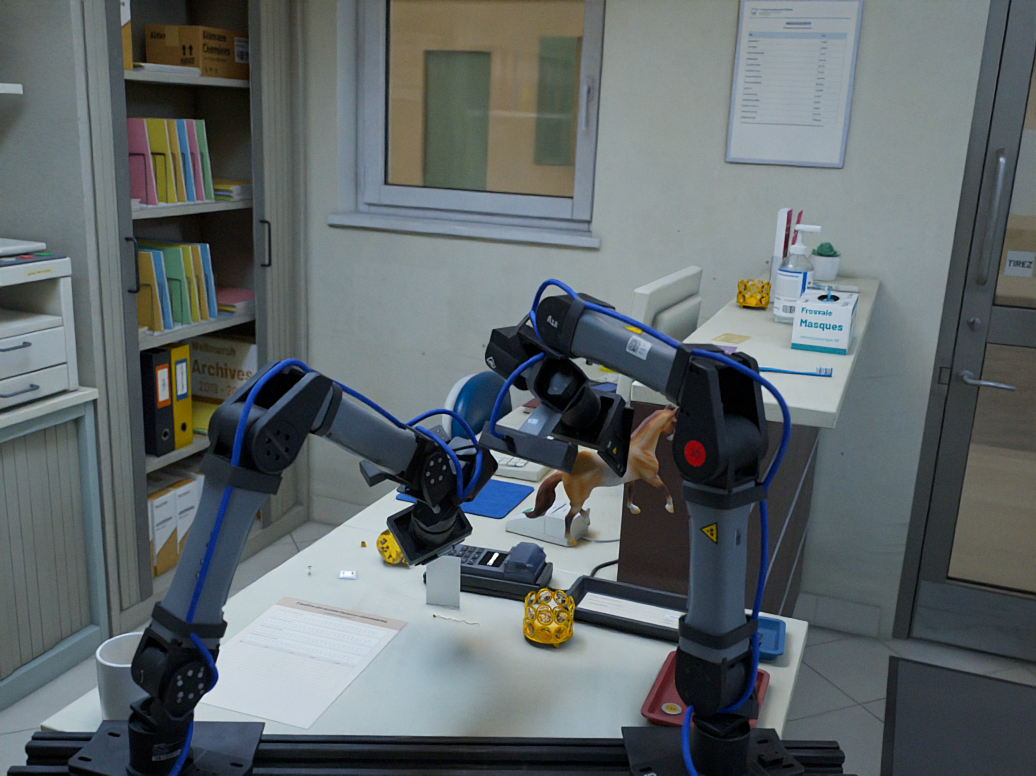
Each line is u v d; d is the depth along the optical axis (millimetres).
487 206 3332
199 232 3597
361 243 3420
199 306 3149
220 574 1069
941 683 2822
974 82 2641
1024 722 2651
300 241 3460
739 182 2918
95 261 2597
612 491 2087
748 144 2873
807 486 2807
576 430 1273
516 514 1882
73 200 2547
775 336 1997
